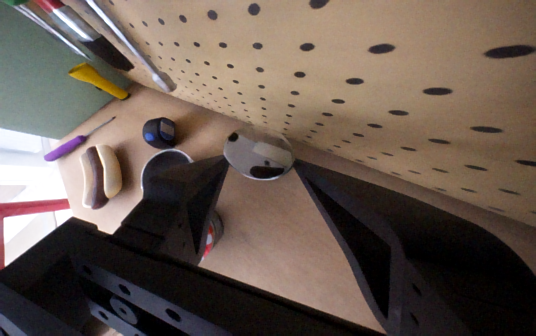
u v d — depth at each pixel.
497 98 0.055
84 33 0.148
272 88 0.124
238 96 0.173
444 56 0.052
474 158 0.084
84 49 0.398
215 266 0.165
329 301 0.128
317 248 0.149
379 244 0.058
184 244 0.059
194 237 0.073
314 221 0.162
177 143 0.292
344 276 0.134
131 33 0.167
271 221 0.173
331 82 0.087
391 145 0.112
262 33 0.081
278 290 0.141
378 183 0.164
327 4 0.056
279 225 0.169
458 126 0.072
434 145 0.091
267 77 0.114
